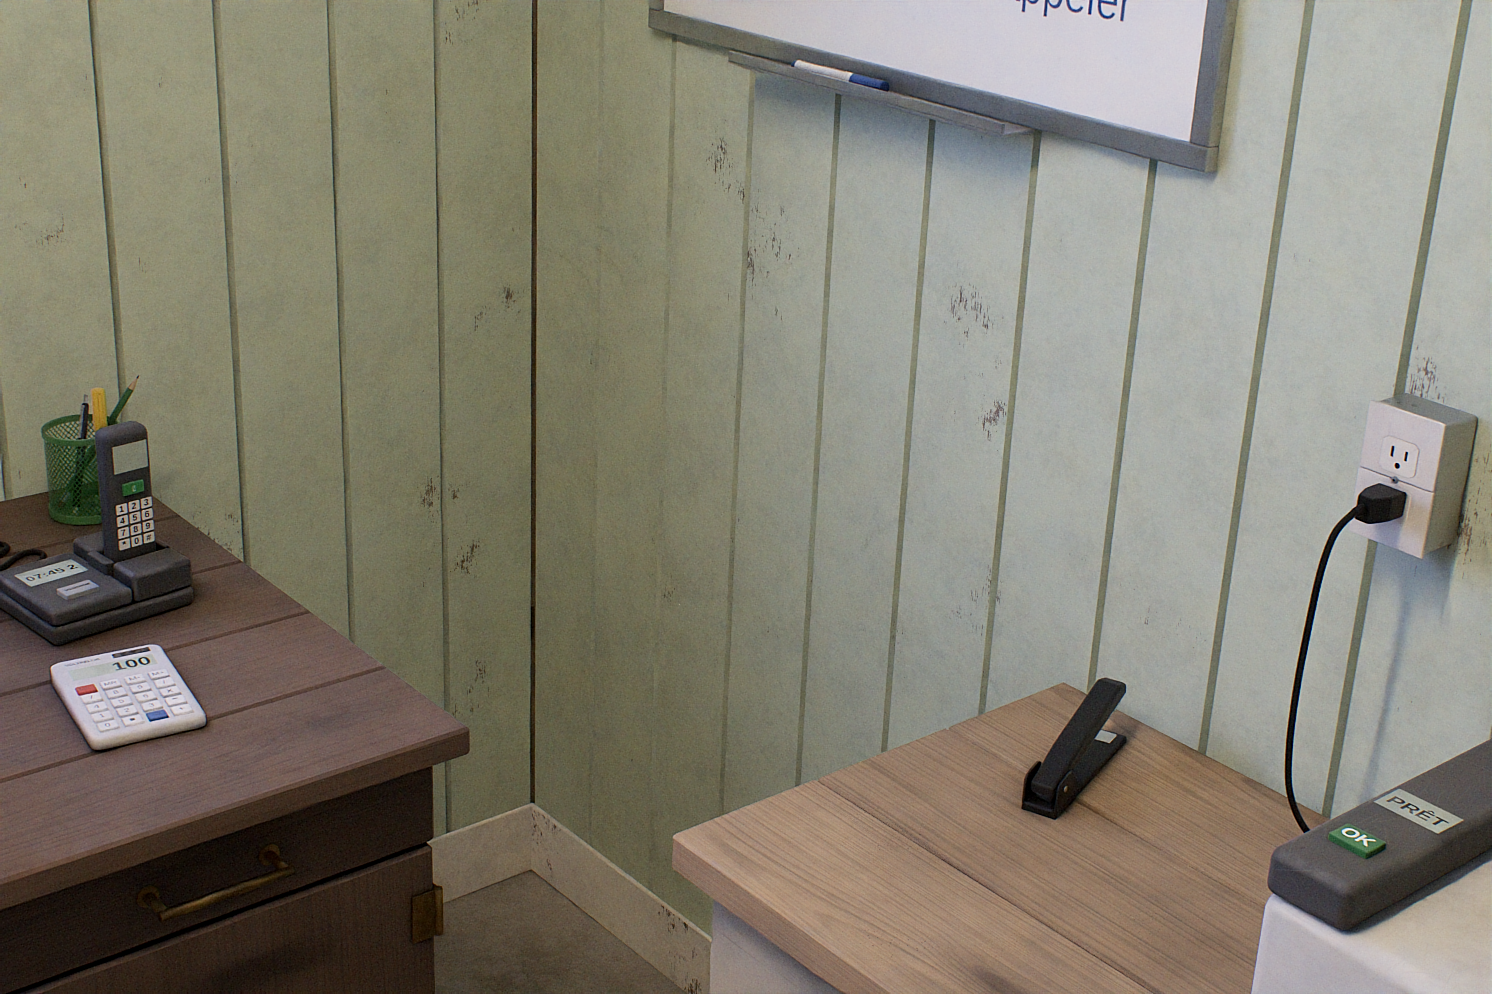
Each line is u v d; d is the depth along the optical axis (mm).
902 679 2250
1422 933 1311
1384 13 1619
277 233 2394
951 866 1711
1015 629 2094
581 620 2741
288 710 1847
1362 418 1715
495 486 2720
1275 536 1812
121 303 2298
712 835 1739
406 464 2617
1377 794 1786
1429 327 1648
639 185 2433
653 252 2439
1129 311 1887
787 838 1740
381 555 2637
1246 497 1828
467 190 2543
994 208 1992
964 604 2146
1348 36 1649
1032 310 1981
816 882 1679
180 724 1797
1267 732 1866
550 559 2769
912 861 1715
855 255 2162
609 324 2542
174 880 1718
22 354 2243
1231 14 1721
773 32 2173
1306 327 1739
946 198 2040
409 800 1854
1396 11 1611
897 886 1679
